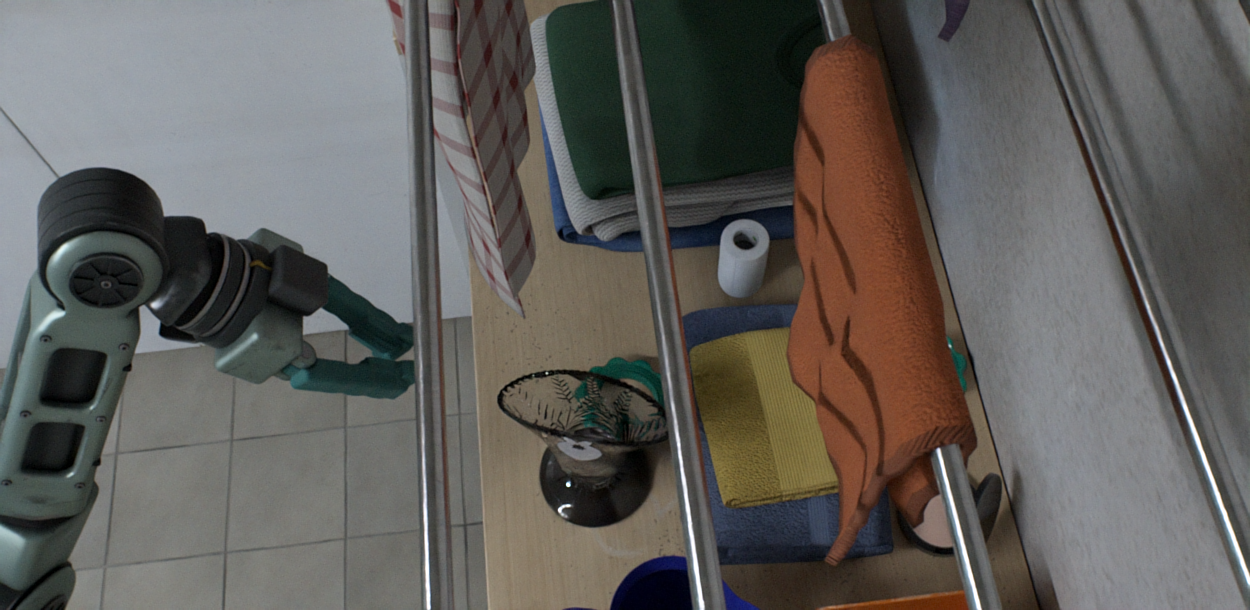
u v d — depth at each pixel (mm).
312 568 1875
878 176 404
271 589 1861
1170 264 674
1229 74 592
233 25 1312
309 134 1505
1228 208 606
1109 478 790
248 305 680
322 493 1934
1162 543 723
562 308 1092
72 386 685
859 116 418
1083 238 788
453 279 1889
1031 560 959
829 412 477
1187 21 626
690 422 368
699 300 1091
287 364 705
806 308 526
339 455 1965
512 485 1011
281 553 1888
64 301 633
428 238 403
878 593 957
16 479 707
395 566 1872
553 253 1120
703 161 1028
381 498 1927
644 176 412
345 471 1952
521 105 733
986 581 341
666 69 1086
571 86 1077
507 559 981
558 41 1095
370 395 767
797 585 962
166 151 1504
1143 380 724
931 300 386
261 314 686
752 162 1028
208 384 2035
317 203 1649
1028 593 953
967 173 1010
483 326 1086
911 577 962
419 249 401
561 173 1073
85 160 1502
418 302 392
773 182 1062
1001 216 939
